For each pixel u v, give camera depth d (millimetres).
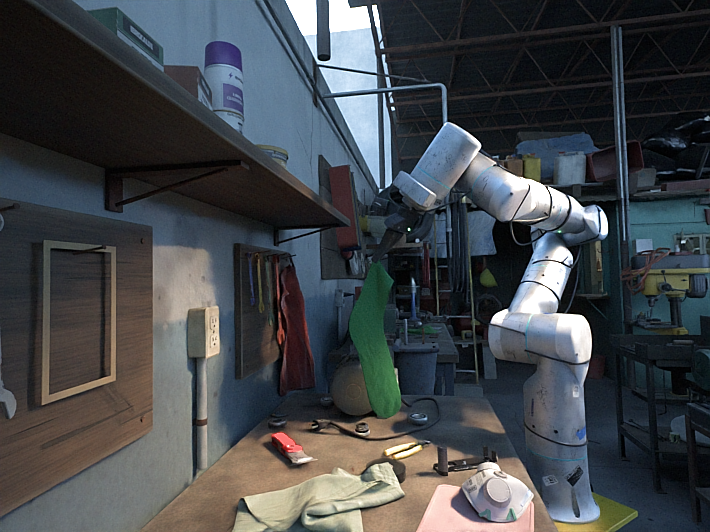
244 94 1210
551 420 898
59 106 430
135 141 538
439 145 916
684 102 8801
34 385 513
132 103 425
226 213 1073
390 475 791
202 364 894
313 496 726
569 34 6314
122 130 499
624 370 4607
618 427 2842
